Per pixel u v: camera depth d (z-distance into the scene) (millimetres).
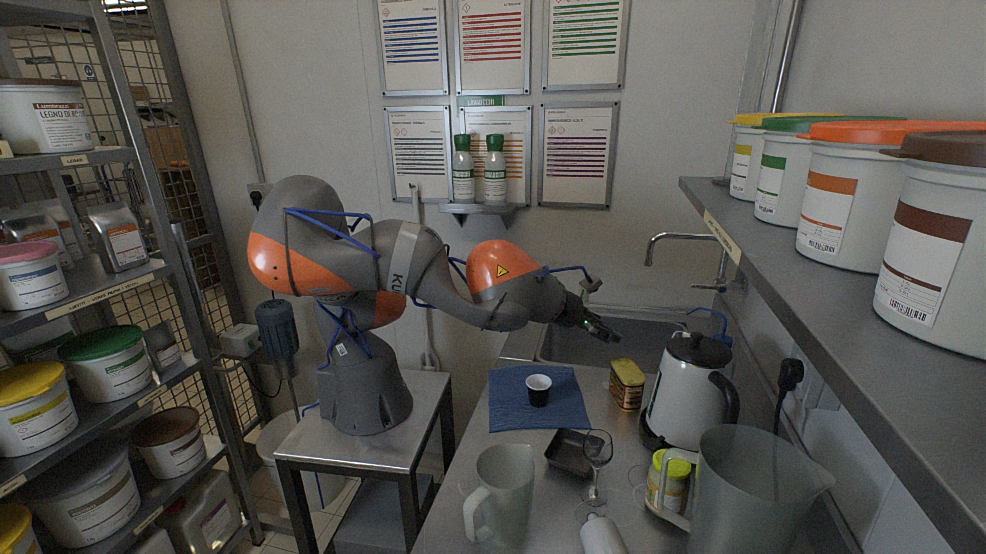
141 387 1228
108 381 1160
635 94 1296
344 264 740
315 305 1139
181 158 3785
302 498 1240
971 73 487
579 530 736
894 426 216
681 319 1429
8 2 883
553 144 1399
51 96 976
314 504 1807
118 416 1146
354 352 1177
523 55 1327
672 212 1391
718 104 1252
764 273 403
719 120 1266
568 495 801
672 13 1202
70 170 5528
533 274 799
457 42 1357
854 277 390
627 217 1432
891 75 626
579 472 825
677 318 1436
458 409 1917
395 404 1248
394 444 1181
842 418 676
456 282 1686
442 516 766
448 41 1375
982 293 256
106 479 1134
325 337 1163
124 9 6580
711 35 1198
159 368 1303
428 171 1540
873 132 358
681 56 1233
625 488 813
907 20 601
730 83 1227
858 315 323
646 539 719
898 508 544
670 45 1230
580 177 1415
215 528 1494
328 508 1839
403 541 1348
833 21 808
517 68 1344
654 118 1307
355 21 1425
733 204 664
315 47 1490
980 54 477
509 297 770
